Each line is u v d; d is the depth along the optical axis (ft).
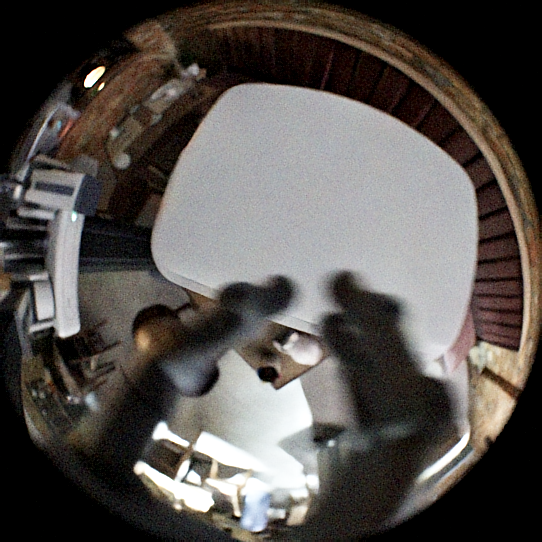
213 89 1.644
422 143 0.325
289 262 0.431
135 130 1.899
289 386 4.266
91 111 2.212
